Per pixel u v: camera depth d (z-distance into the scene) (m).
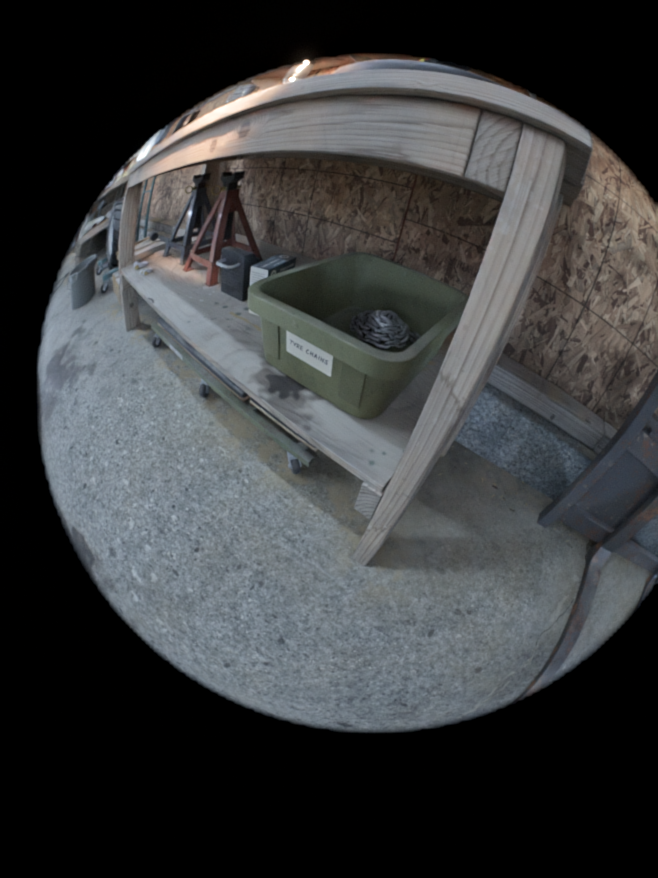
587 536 0.754
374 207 0.918
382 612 0.584
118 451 0.679
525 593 0.650
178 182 1.396
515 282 0.232
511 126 0.149
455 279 0.908
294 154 0.873
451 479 0.925
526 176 0.175
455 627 0.568
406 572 0.676
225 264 0.746
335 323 0.782
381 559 0.693
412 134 0.201
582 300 0.706
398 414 0.595
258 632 0.473
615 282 0.611
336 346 0.458
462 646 0.522
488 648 0.514
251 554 0.622
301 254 1.178
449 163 0.204
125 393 0.843
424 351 0.487
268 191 1.094
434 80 0.129
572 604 0.603
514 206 0.197
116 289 1.218
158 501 0.631
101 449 0.652
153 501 0.624
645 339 0.613
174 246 0.937
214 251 0.792
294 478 0.815
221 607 0.491
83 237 1.284
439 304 0.758
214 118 0.247
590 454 0.794
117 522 0.522
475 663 0.477
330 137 0.237
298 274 0.619
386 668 0.463
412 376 0.642
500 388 0.912
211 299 0.771
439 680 0.437
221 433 0.858
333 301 0.783
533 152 0.156
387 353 0.445
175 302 0.729
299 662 0.438
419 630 0.556
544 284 0.756
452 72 0.145
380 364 0.438
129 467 0.661
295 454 0.784
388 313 0.756
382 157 0.230
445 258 0.890
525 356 0.896
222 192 0.736
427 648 0.517
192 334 0.639
